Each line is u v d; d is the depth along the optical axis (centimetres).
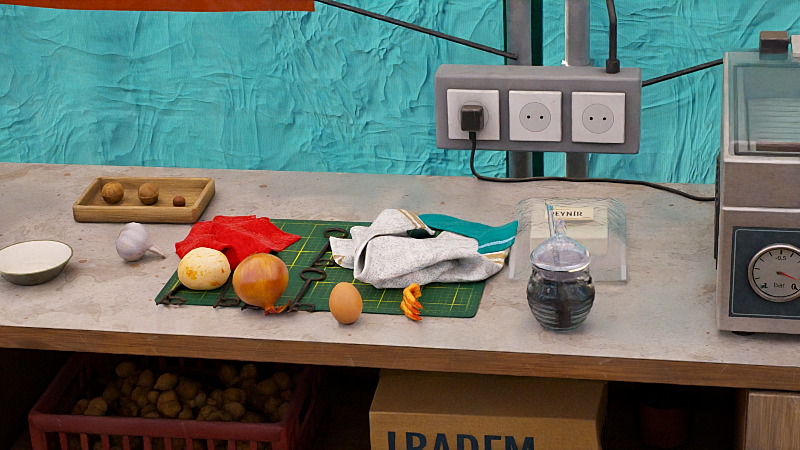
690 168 277.4
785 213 191.5
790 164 188.9
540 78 249.3
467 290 216.2
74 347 212.4
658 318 206.6
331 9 277.4
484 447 224.8
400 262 214.9
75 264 230.4
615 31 246.6
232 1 272.6
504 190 249.6
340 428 258.0
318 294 217.0
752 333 201.4
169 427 231.3
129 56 289.3
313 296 216.5
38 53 293.1
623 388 263.6
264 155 291.9
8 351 254.7
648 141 276.1
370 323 208.9
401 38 277.3
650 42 269.0
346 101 285.3
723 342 199.8
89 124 297.8
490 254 224.4
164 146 295.5
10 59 295.0
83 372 256.0
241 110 289.8
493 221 238.4
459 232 232.4
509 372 201.3
